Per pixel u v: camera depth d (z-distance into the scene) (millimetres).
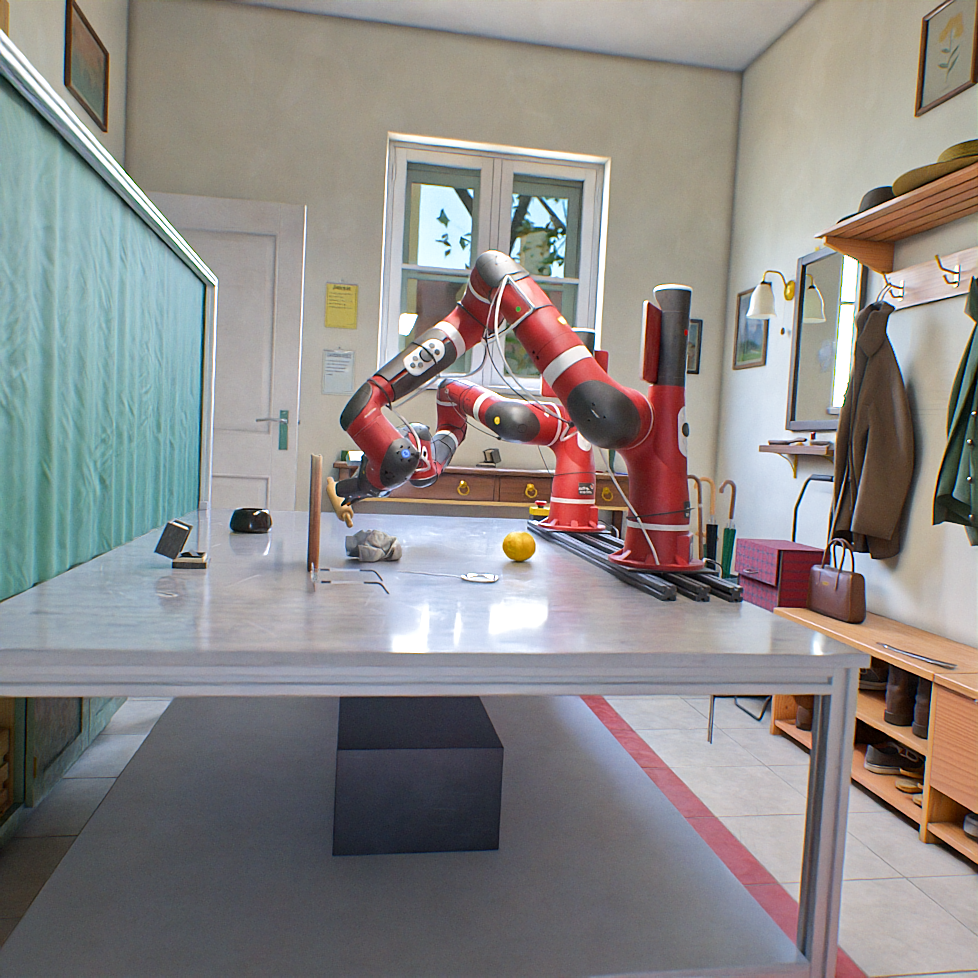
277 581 1508
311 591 1429
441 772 1456
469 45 3789
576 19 3599
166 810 1573
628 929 1260
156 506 2193
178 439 2441
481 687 1088
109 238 1686
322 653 1039
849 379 2739
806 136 3403
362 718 1584
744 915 1315
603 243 3988
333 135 3715
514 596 1480
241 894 1302
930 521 2580
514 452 3956
